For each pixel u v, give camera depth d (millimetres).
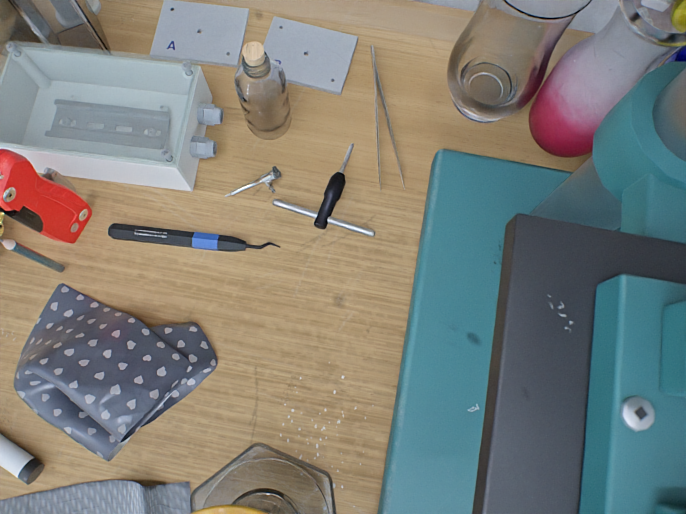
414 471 374
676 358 179
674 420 185
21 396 385
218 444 404
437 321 400
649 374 188
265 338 424
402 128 470
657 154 244
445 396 387
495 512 197
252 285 434
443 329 398
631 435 183
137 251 440
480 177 428
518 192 426
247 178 457
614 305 199
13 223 443
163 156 397
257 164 460
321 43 484
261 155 462
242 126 468
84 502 391
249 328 426
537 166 433
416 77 483
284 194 454
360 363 421
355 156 463
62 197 398
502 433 204
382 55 488
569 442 203
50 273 434
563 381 209
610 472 181
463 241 415
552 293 217
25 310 426
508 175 429
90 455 401
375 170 460
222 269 437
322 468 402
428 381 389
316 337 425
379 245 444
